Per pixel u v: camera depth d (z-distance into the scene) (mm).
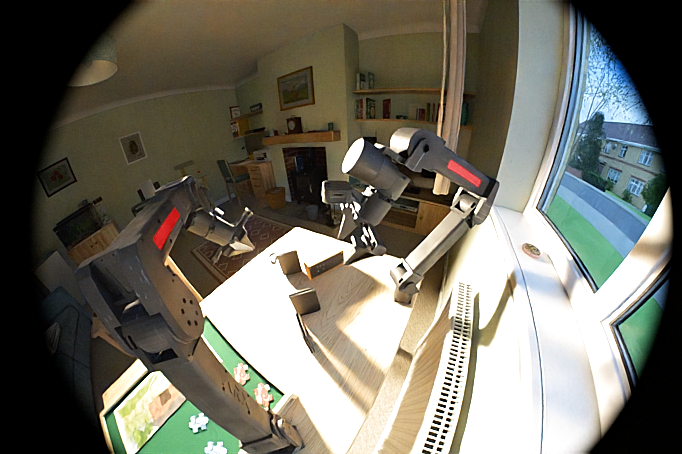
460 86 492
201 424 195
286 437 180
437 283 1464
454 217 403
